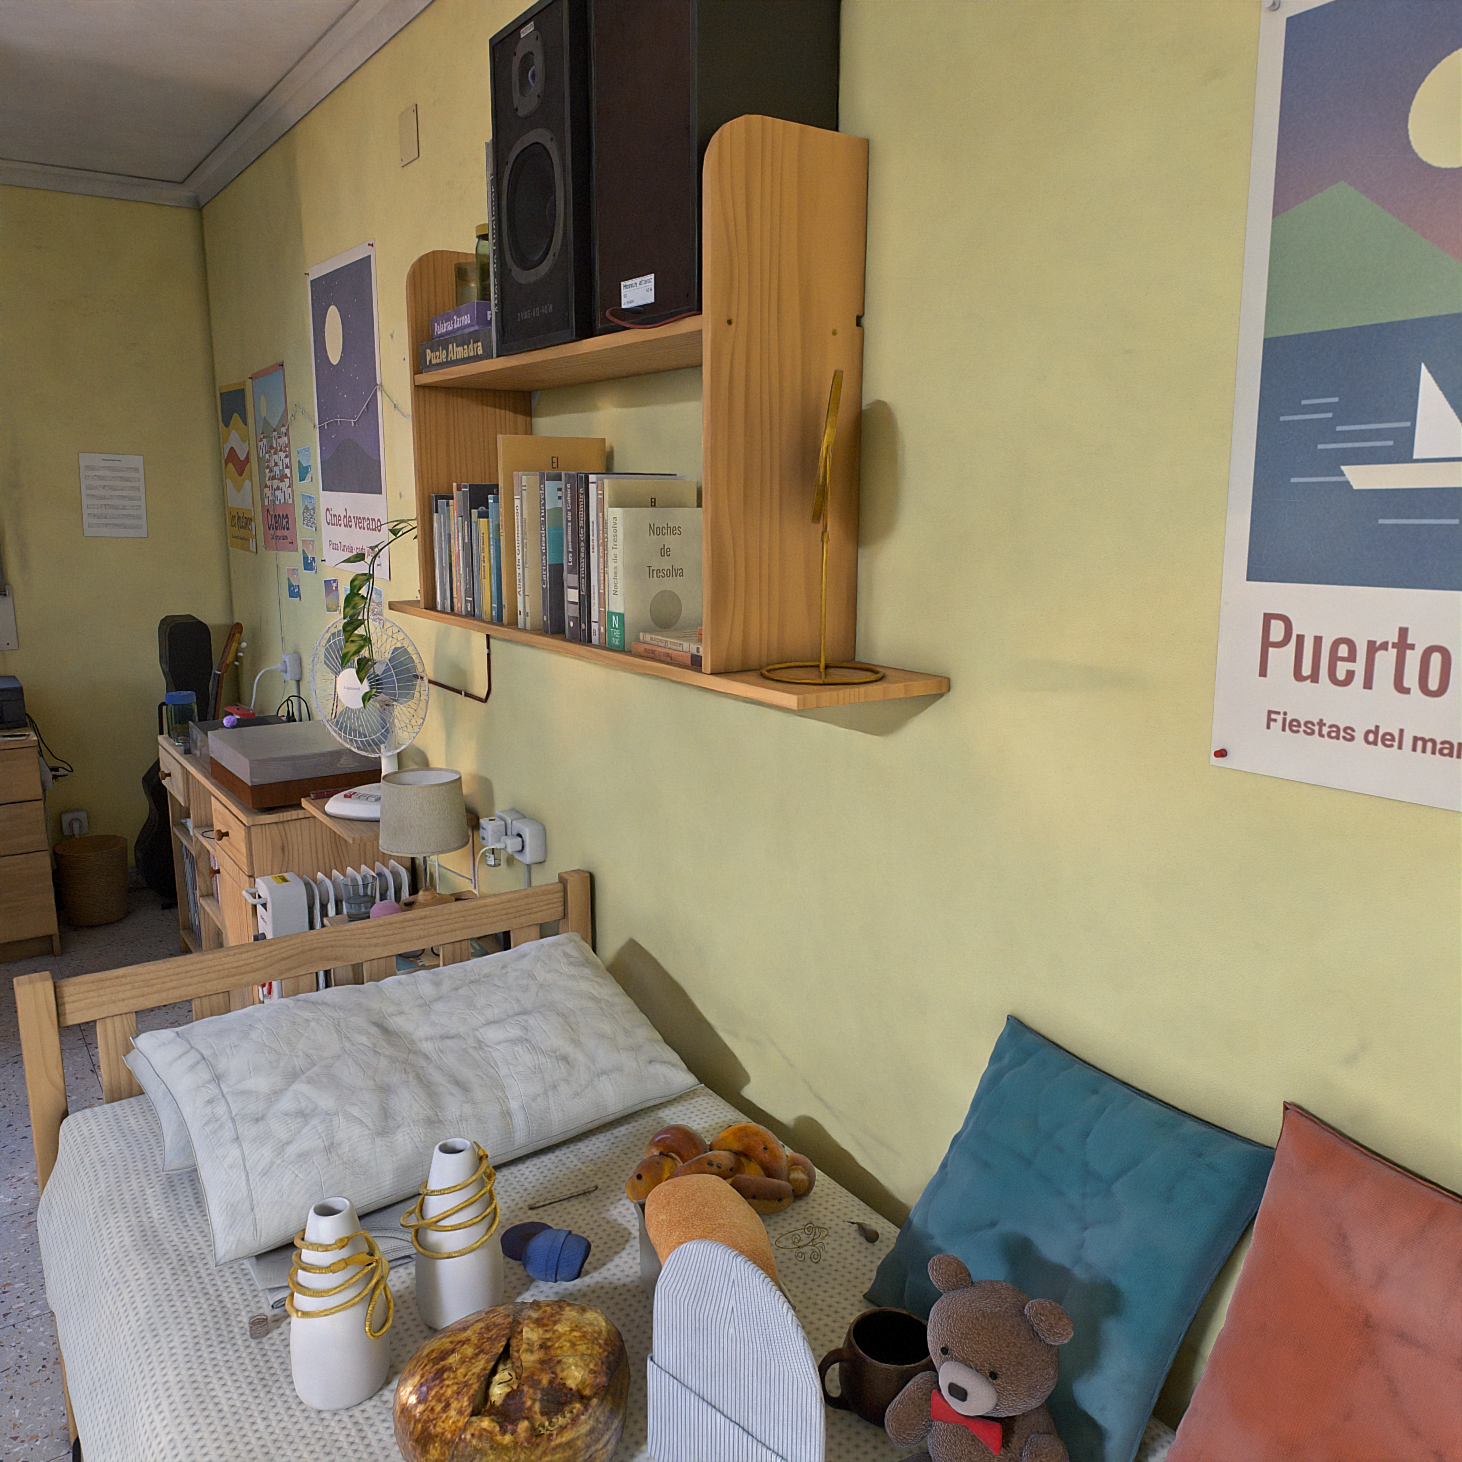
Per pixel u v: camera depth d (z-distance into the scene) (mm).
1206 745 1190
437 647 2899
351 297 3127
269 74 3150
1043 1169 1277
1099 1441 1122
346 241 3118
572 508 1771
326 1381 1213
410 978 1797
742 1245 1264
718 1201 1337
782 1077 1874
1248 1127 1198
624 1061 1732
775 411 1475
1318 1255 1014
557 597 1884
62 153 3906
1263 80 1068
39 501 4248
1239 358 1116
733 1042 1982
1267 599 1119
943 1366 1042
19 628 4278
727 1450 1080
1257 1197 1151
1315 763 1097
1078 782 1328
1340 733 1075
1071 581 1305
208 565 4600
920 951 1575
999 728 1416
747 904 1902
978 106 1340
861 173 1489
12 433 4168
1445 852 1013
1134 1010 1299
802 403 1496
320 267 3312
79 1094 3070
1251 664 1139
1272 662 1122
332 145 3126
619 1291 1413
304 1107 1519
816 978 1772
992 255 1346
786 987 1838
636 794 2162
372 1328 1233
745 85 1438
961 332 1397
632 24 1499
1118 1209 1190
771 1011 1879
